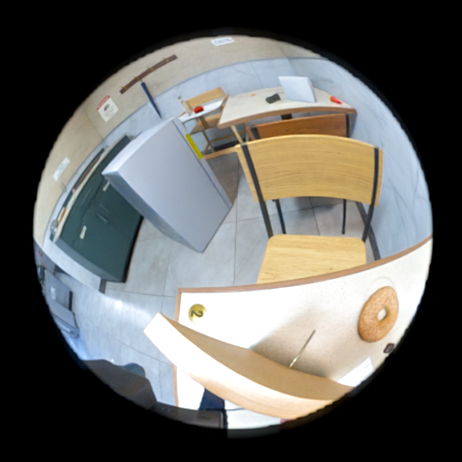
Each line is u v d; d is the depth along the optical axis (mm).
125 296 1374
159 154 805
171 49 629
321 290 225
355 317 177
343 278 218
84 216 1055
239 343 225
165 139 796
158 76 1018
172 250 1440
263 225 1245
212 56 872
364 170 326
